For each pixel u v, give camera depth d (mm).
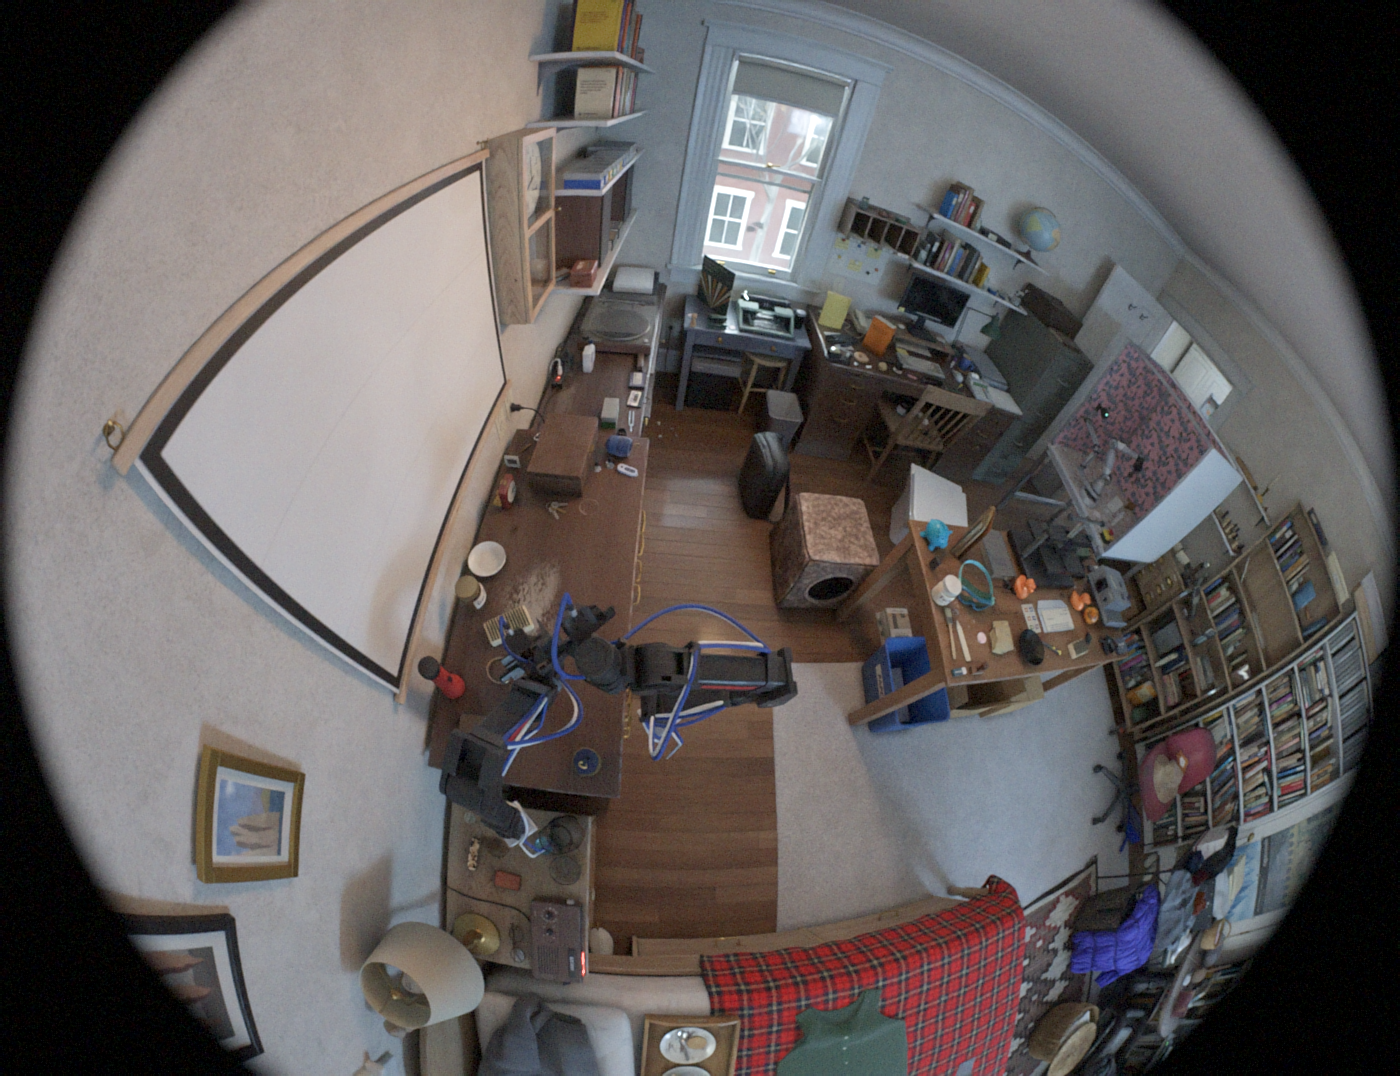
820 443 2750
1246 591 1204
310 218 322
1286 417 823
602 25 645
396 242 534
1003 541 1560
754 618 2133
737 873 1447
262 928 185
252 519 348
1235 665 1232
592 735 951
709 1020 690
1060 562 1417
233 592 323
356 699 603
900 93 1372
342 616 562
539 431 1456
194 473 241
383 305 561
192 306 186
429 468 863
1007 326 2452
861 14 947
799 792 1674
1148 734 1773
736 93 1511
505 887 820
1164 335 2512
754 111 1652
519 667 891
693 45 1265
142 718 139
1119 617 1423
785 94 1500
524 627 1048
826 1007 742
